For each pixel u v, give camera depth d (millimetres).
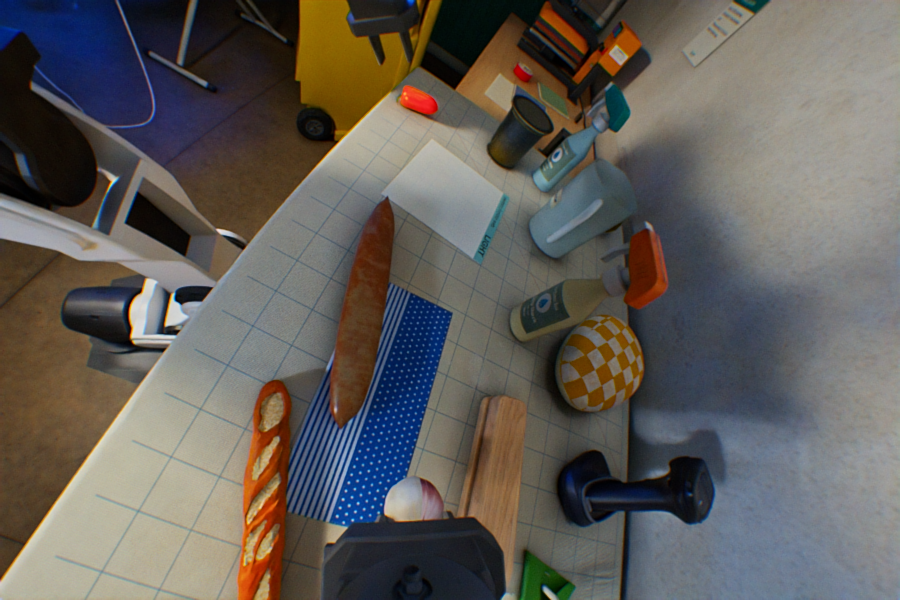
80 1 1172
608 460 450
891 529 212
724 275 483
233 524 232
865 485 239
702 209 584
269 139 1383
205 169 1188
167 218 418
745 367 394
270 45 1617
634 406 541
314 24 990
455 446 350
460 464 344
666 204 691
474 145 589
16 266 786
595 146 1200
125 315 648
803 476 285
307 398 299
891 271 283
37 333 763
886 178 314
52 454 693
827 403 293
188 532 216
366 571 106
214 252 474
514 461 328
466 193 519
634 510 318
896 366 253
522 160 652
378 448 311
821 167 393
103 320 621
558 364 421
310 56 1100
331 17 980
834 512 250
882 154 325
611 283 299
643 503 310
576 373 396
